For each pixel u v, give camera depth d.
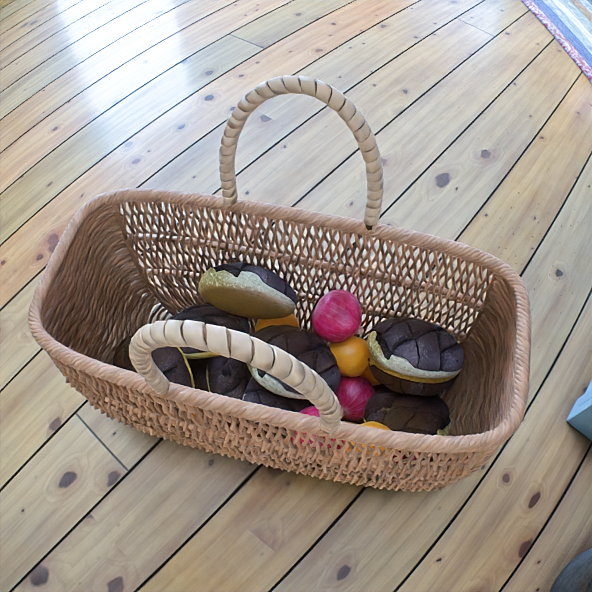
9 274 0.827
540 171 0.937
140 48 1.160
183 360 0.612
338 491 0.653
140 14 1.260
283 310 0.617
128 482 0.656
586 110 1.052
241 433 0.490
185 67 1.104
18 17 1.348
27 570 0.579
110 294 0.675
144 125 1.003
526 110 1.034
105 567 0.593
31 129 1.022
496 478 0.653
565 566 0.577
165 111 1.023
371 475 0.522
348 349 0.632
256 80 1.068
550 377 0.725
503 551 0.599
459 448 0.398
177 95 1.049
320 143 0.963
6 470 0.654
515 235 0.857
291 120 0.998
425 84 1.065
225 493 0.652
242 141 0.969
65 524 0.620
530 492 0.639
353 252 0.557
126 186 0.918
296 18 1.211
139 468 0.667
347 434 0.406
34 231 0.873
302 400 0.602
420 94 1.045
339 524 0.630
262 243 0.584
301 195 0.899
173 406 0.475
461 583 0.580
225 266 0.603
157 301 0.745
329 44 1.143
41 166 0.958
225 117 1.006
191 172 0.930
